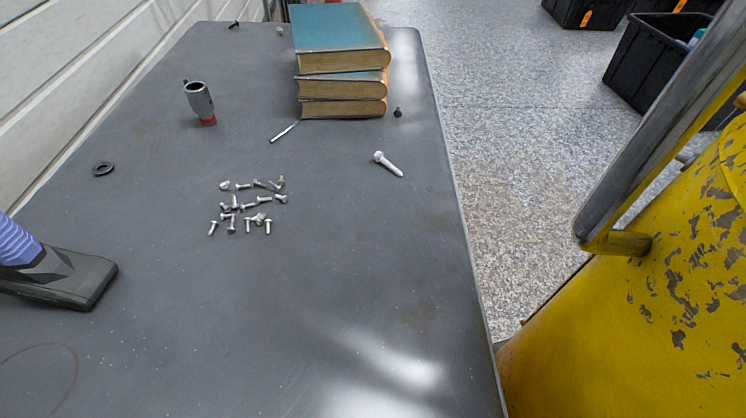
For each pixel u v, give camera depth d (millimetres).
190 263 361
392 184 450
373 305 336
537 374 411
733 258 196
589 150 1372
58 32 628
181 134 510
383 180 455
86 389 278
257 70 647
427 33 2113
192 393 279
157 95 580
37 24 587
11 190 538
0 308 321
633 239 248
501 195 1183
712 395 211
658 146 153
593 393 312
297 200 427
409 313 332
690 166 268
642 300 260
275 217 407
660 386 245
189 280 348
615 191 179
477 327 327
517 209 1142
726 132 241
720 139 239
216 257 367
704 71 127
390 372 296
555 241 1057
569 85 1728
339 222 405
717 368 206
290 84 618
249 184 435
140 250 371
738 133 227
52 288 303
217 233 389
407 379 293
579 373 330
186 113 545
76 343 302
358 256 374
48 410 267
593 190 196
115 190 430
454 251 384
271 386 284
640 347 259
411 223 408
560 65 1878
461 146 1360
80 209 406
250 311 328
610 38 2159
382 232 397
